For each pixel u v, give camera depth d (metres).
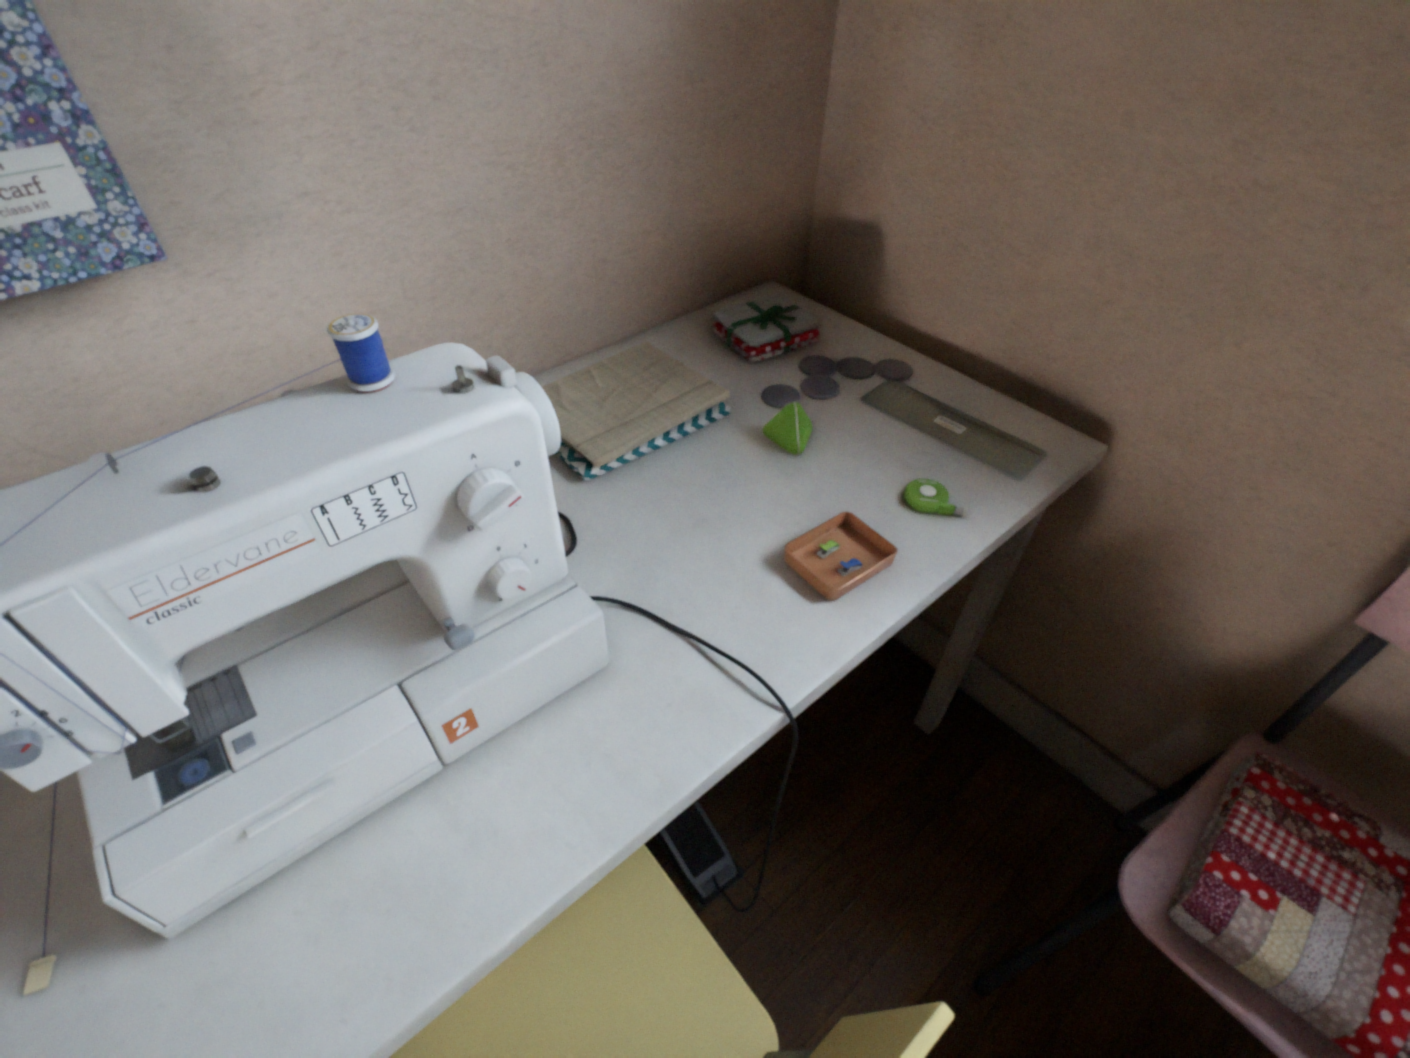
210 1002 0.483
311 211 0.743
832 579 0.760
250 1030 0.472
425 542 0.514
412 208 0.808
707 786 0.615
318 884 0.538
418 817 0.575
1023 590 1.295
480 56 0.769
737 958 1.162
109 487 0.424
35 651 0.381
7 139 0.538
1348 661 0.854
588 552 0.788
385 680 0.564
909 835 1.309
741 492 0.864
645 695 0.660
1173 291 0.890
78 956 0.502
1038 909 1.222
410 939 0.512
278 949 0.507
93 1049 0.464
